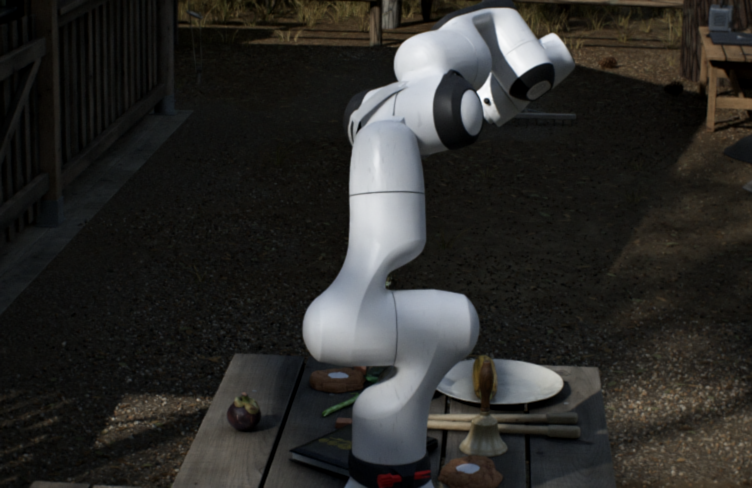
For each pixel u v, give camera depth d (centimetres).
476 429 292.7
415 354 247.1
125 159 862.3
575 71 1151.6
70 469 472.7
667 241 723.4
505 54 288.7
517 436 301.3
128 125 880.2
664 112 1012.4
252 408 298.6
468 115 252.9
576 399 319.9
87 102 811.1
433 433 302.1
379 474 250.7
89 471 471.7
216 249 699.1
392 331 245.6
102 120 844.2
